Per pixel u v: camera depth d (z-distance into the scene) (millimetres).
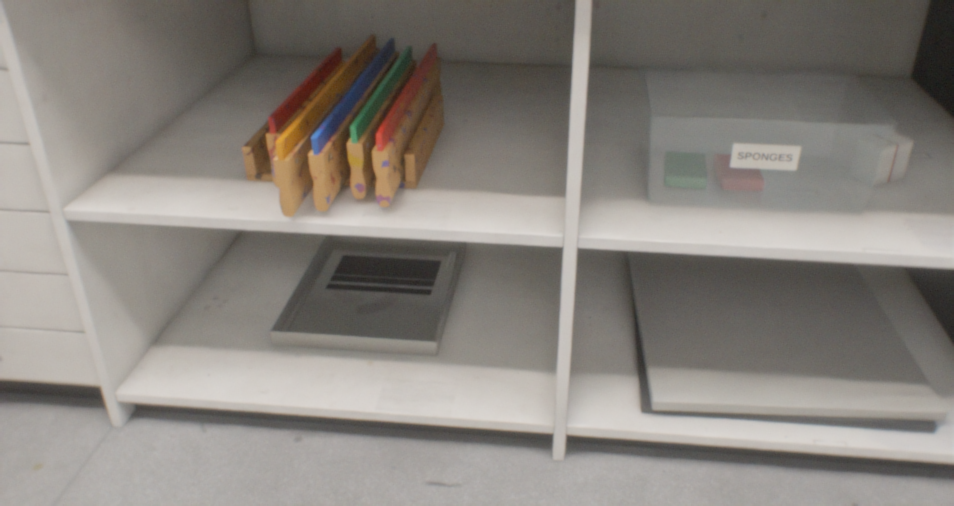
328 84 1452
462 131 1634
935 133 1637
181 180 1429
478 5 1973
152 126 1600
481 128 1649
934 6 1840
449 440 1526
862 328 1639
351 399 1504
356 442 1520
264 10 2033
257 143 1419
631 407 1489
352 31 2036
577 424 1449
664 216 1319
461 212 1328
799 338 1608
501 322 1720
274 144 1333
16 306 1449
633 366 1593
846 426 1442
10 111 1262
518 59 2028
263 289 1827
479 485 1429
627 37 1974
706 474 1454
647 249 1258
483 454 1495
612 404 1496
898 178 1444
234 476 1445
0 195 1339
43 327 1466
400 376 1563
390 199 1307
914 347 1651
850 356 1558
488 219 1307
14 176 1318
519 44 2009
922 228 1288
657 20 1948
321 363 1596
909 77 1948
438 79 1702
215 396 1510
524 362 1602
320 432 1543
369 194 1384
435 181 1430
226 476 1445
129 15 1497
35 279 1416
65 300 1431
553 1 1951
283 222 1301
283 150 1230
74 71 1343
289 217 1310
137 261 1572
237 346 1643
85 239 1400
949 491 1422
